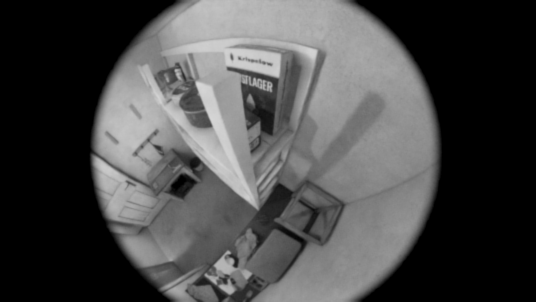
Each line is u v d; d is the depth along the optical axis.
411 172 0.227
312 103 0.370
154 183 1.207
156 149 1.212
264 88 0.293
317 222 0.890
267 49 0.217
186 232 1.496
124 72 0.461
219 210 1.762
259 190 0.631
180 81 0.678
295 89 0.371
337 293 0.190
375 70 0.169
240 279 0.642
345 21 0.127
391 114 0.205
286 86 0.303
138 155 1.043
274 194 1.080
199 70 0.608
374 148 0.310
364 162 0.375
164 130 1.282
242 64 0.265
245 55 0.238
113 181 0.673
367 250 0.252
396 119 0.200
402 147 0.224
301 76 0.291
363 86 0.220
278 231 0.767
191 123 0.445
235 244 0.823
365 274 0.174
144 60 0.580
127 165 0.916
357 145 0.355
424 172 0.174
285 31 0.229
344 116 0.323
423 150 0.162
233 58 0.262
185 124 0.471
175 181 1.889
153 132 1.128
